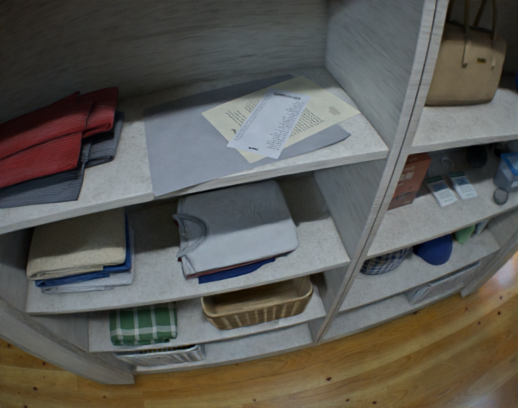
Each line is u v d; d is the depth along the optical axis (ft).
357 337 4.260
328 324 3.408
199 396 3.790
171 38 1.580
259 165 1.344
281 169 1.349
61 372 3.838
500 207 2.412
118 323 2.877
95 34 1.414
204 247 2.142
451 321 4.203
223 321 2.790
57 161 1.231
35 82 1.486
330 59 1.809
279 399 3.744
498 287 4.429
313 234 2.362
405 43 1.030
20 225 1.225
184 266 2.053
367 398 3.629
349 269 2.295
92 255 1.880
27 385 3.552
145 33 1.511
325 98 1.661
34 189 1.306
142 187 1.298
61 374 3.815
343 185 2.093
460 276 3.699
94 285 2.055
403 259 3.285
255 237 2.171
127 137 1.530
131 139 1.516
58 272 1.847
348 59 1.571
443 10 0.840
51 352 2.345
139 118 1.633
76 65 1.517
